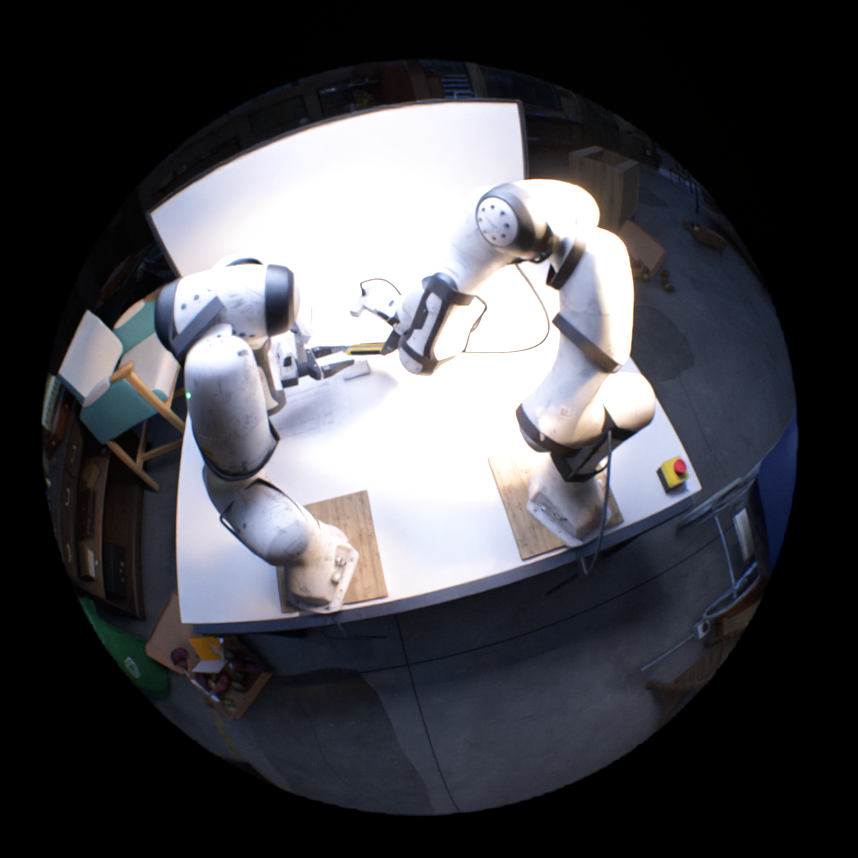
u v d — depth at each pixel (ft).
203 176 2.839
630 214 9.068
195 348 1.265
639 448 2.928
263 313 1.384
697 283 7.722
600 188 7.646
